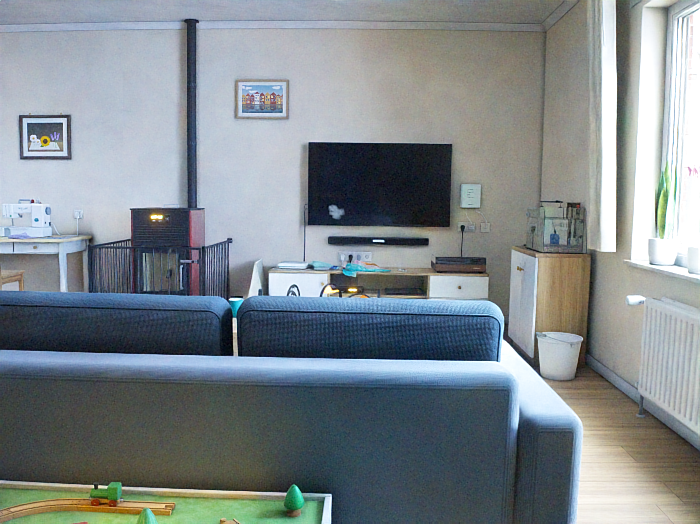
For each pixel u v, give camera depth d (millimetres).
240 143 5582
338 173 5480
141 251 5100
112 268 5731
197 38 5494
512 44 5431
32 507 1376
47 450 1514
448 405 1475
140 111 5574
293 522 1370
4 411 1506
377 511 1507
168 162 5616
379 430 1486
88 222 5692
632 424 3127
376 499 1504
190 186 5529
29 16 5241
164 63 5524
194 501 1456
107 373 1496
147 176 5634
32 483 1493
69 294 1684
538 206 5572
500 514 1501
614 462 2665
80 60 5539
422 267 5656
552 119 5213
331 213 5518
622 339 3717
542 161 5508
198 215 5307
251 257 5687
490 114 5499
